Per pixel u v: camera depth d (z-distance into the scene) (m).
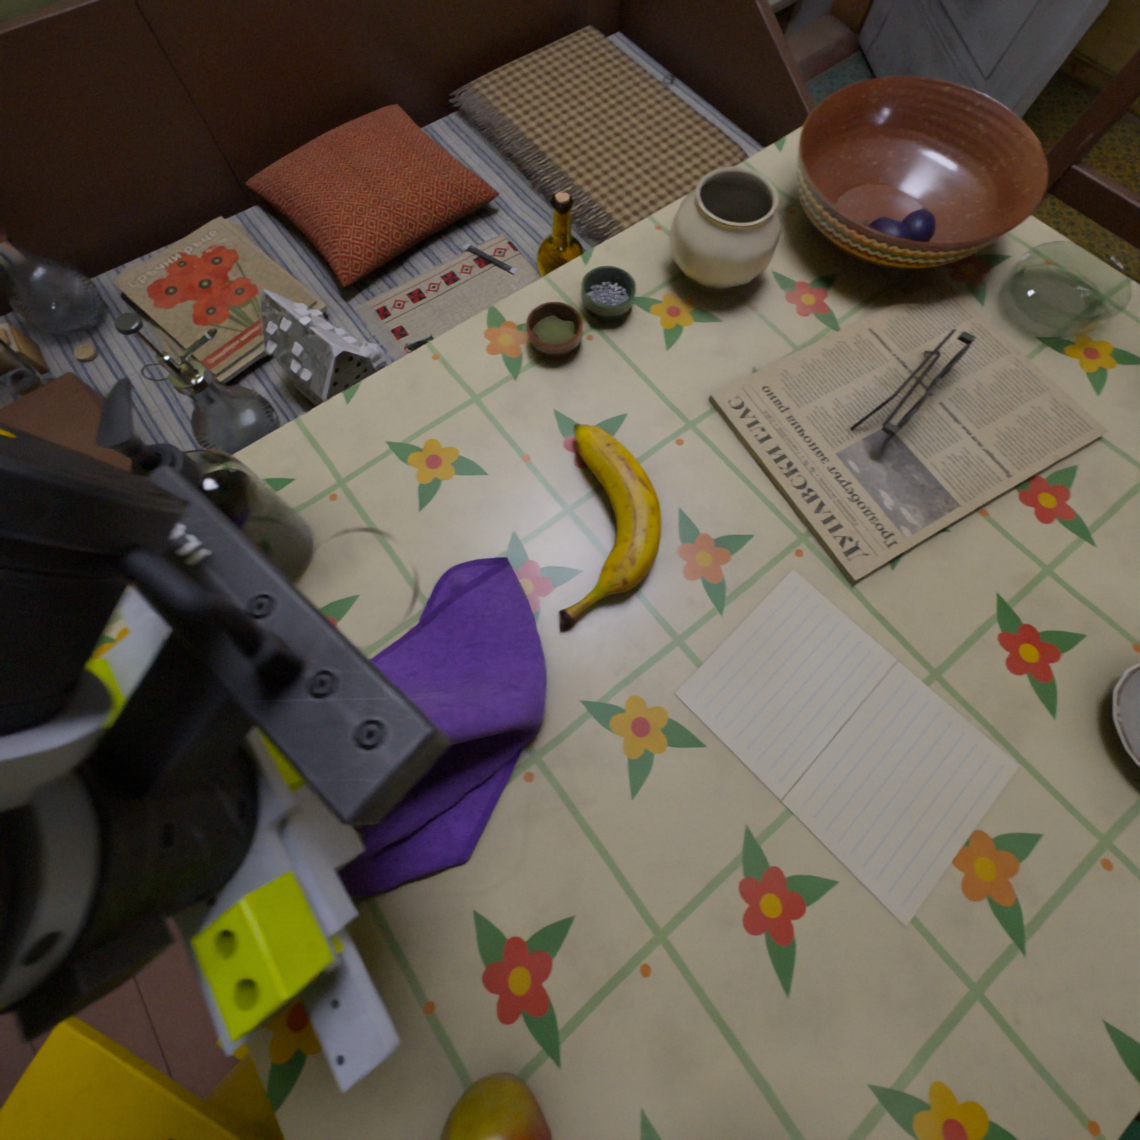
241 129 0.962
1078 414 0.507
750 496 0.484
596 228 0.986
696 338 0.545
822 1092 0.343
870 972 0.364
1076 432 0.501
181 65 0.861
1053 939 0.373
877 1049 0.351
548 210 1.021
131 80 0.842
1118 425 0.513
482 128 1.075
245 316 0.891
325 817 0.208
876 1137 0.337
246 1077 0.535
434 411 0.512
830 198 0.598
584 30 1.160
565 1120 0.337
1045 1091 0.346
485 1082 0.319
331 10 0.921
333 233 0.900
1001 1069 0.349
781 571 0.460
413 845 0.380
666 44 1.181
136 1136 0.382
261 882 0.178
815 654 0.435
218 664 0.144
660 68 1.165
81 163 0.876
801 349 0.531
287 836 0.190
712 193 0.545
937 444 0.495
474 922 0.371
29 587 0.096
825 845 0.388
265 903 0.162
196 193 0.991
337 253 0.900
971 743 0.413
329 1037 0.184
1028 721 0.420
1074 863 0.388
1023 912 0.377
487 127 1.074
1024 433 0.500
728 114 1.154
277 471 0.489
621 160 1.044
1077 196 0.734
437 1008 0.355
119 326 0.607
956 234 0.570
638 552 0.429
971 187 0.584
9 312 0.963
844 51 1.893
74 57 0.793
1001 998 0.361
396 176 0.930
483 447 0.499
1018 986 0.363
